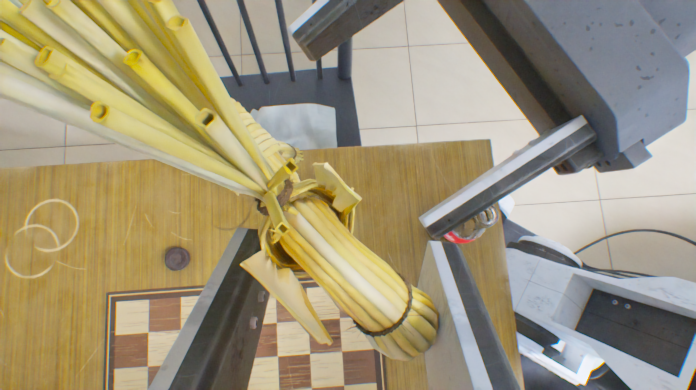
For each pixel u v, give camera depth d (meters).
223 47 0.749
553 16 0.108
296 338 0.516
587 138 0.116
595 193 1.316
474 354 0.068
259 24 1.393
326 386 0.507
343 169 0.555
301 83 0.877
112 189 0.544
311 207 0.074
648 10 0.106
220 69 1.362
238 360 0.076
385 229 0.543
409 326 0.078
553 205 1.307
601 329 0.563
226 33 1.385
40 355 0.507
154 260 0.530
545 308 0.592
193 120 0.050
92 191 0.543
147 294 0.522
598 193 1.318
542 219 1.298
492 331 0.073
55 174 0.546
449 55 1.388
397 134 1.338
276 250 0.084
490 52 0.151
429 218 0.130
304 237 0.070
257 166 0.060
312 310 0.071
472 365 0.066
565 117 0.140
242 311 0.077
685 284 0.475
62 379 0.503
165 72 0.053
